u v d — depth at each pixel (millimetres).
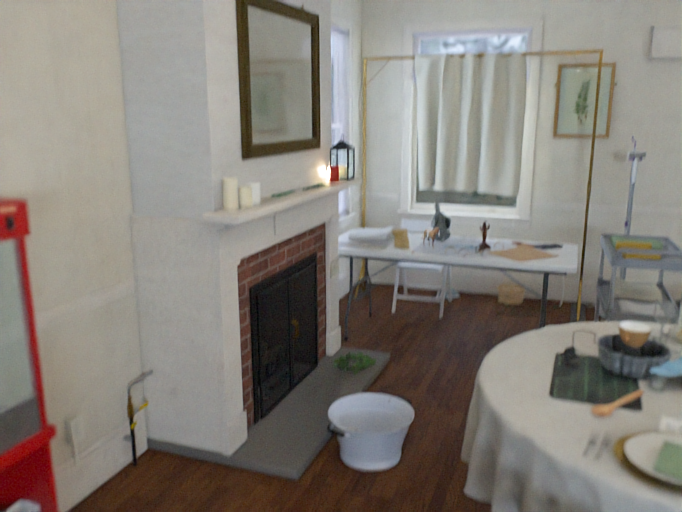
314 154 3945
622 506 1655
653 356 2436
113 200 2923
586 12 5250
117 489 2939
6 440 1723
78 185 2710
